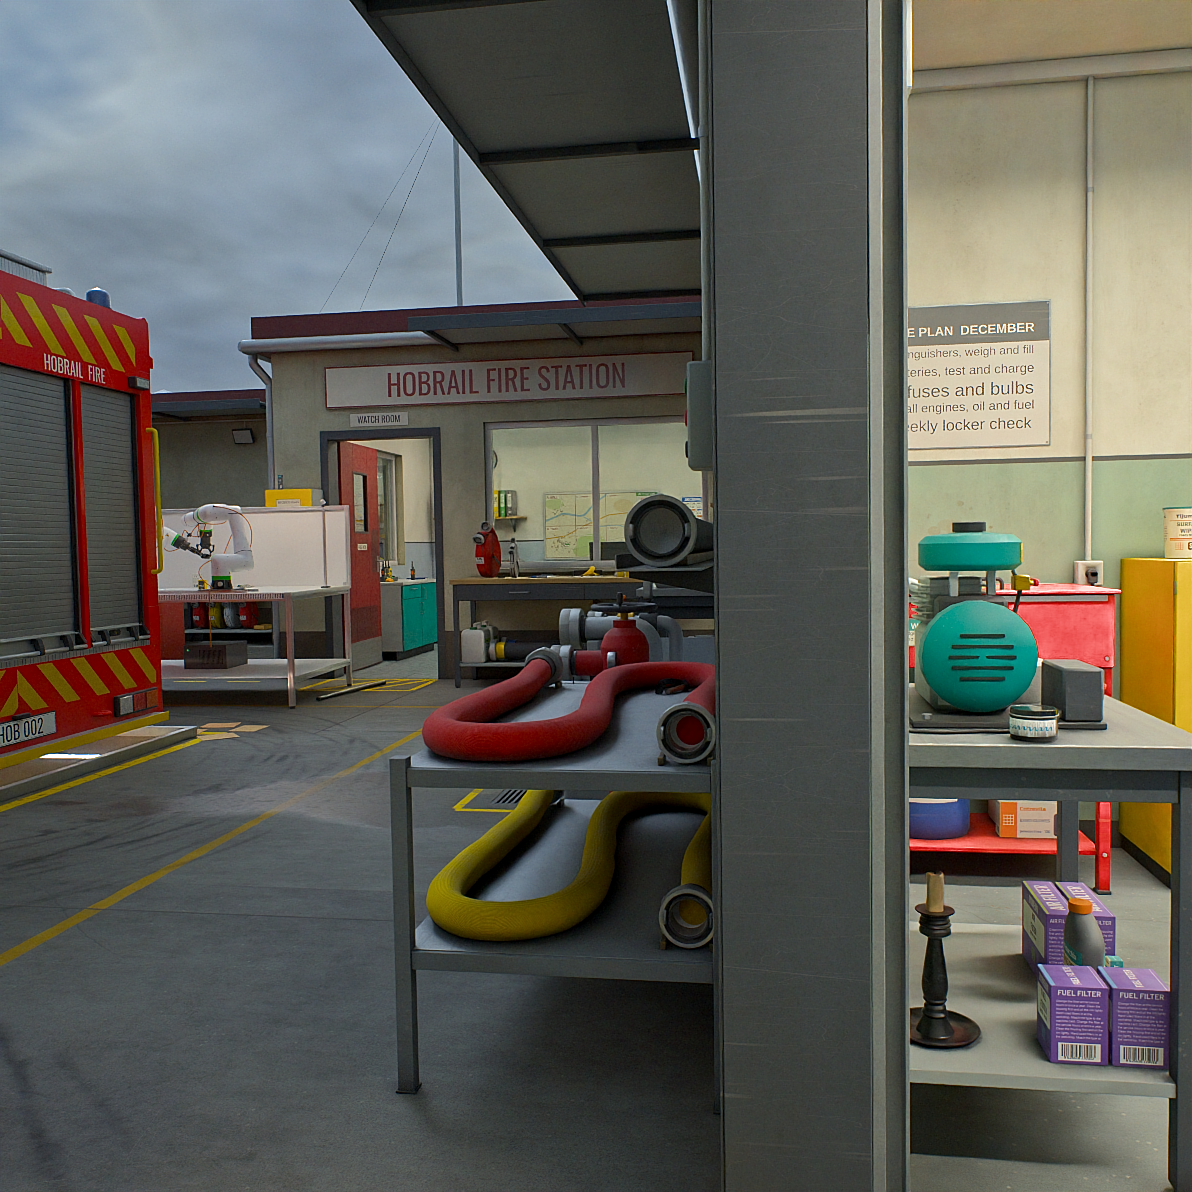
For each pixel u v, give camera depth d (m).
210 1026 2.533
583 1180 1.892
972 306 3.843
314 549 8.870
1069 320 3.799
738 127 1.417
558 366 8.902
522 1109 2.135
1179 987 1.787
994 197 3.817
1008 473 3.857
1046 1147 1.970
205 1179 1.915
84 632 5.730
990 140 3.809
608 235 5.887
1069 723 1.927
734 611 1.451
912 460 3.908
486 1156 1.972
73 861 3.919
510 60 3.754
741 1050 1.481
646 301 8.671
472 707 2.563
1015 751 1.789
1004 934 2.496
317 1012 2.600
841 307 1.408
